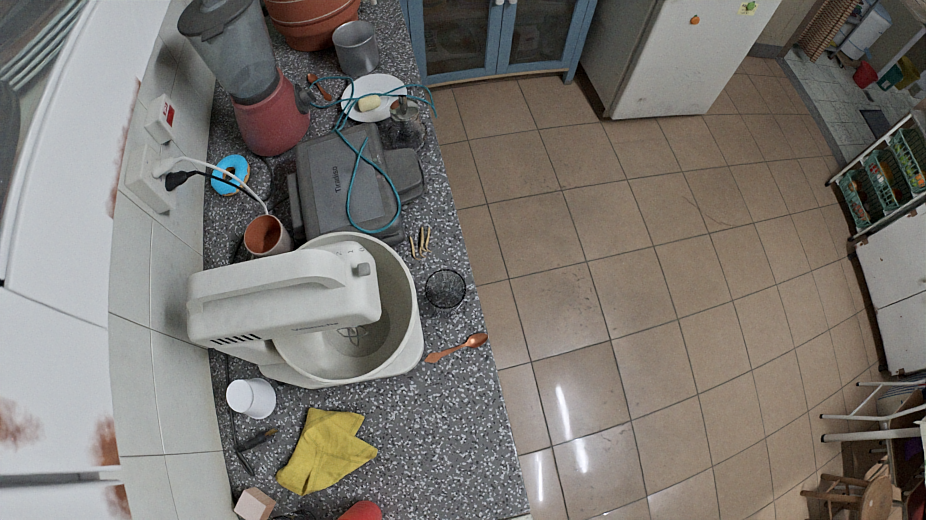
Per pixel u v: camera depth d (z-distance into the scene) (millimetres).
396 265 648
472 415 735
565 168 1862
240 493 681
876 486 977
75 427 109
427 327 781
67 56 121
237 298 491
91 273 140
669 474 1471
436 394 746
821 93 2158
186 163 784
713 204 1826
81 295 131
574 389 1583
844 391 1533
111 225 160
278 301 489
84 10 127
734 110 2022
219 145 904
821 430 1482
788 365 1589
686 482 1457
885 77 2174
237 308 487
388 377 754
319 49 983
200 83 870
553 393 1580
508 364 1613
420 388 749
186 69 788
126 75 172
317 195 749
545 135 1915
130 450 436
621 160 1882
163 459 507
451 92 1987
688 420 1535
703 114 1995
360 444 706
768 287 1705
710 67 1500
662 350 1624
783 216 1820
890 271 1404
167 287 651
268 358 667
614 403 1565
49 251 113
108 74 154
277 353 660
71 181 129
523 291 1696
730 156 1917
